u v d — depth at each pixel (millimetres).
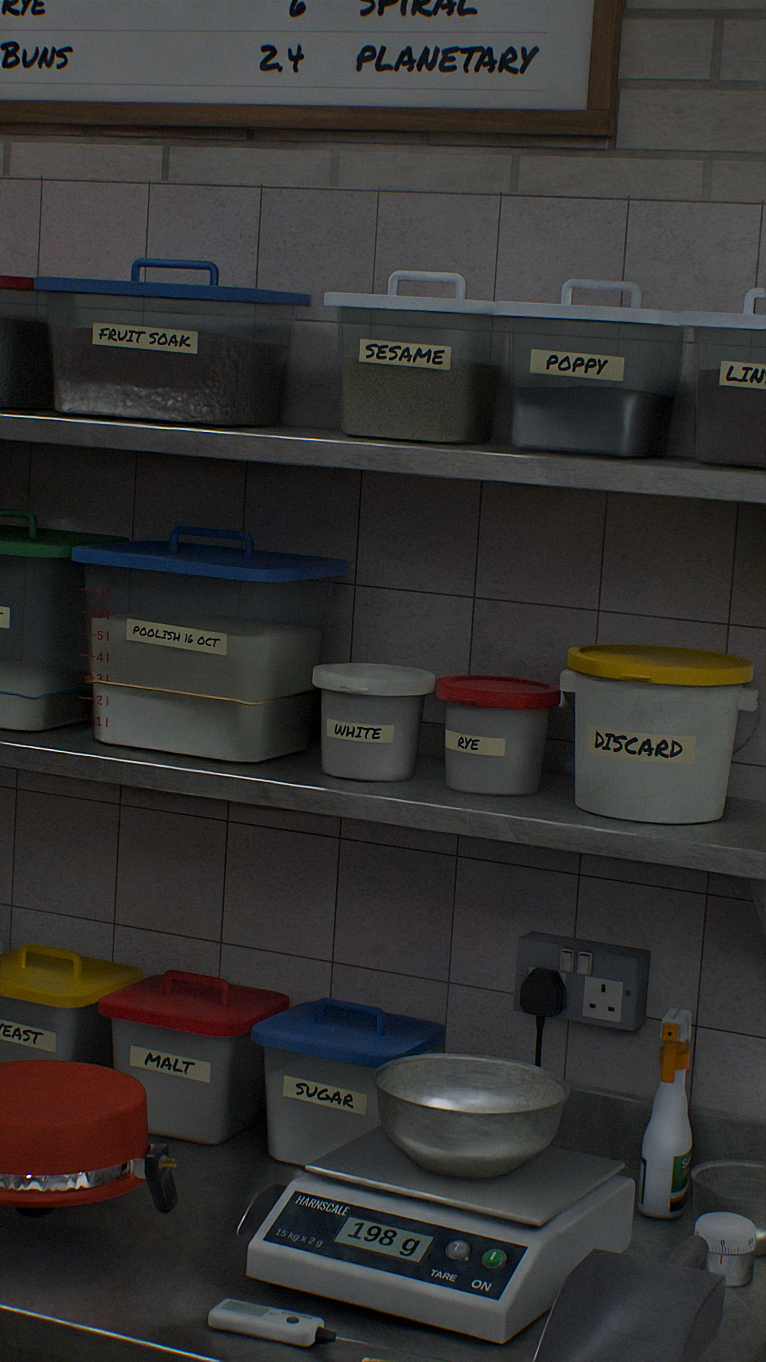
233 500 2967
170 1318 2336
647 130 2707
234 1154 2814
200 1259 2489
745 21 2650
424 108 2793
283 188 2898
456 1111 2405
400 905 2927
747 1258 2504
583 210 2747
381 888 2935
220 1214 2620
